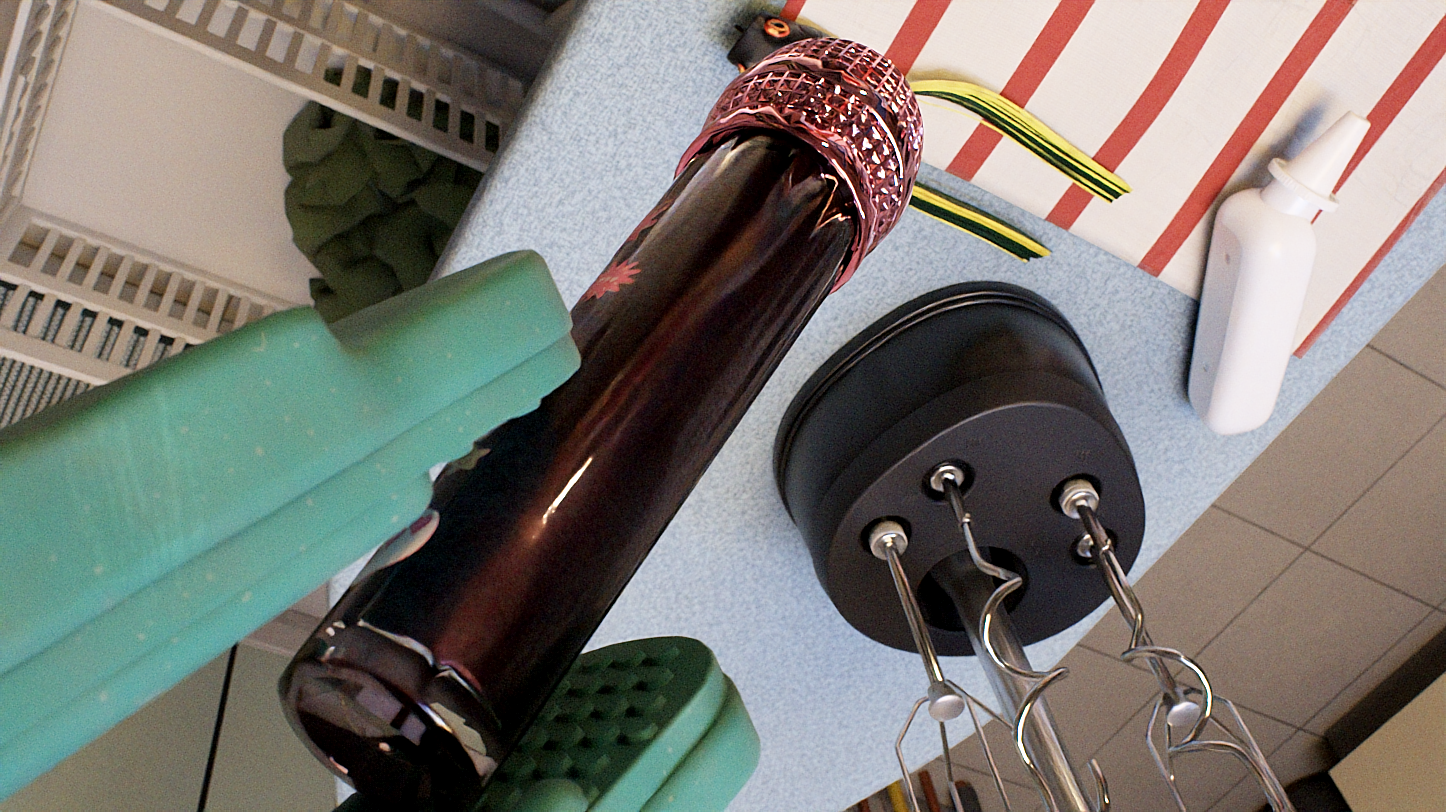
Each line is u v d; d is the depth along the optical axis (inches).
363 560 23.02
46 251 52.89
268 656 66.50
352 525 3.43
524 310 4.04
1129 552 21.40
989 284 21.27
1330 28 19.55
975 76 19.22
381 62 47.96
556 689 4.81
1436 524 77.24
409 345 3.70
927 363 20.38
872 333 21.38
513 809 3.81
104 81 51.81
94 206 54.73
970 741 83.11
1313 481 73.84
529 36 53.31
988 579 21.24
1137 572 25.81
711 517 23.52
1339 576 78.74
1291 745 87.86
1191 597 78.07
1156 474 24.36
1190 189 20.83
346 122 50.24
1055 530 20.89
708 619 24.99
